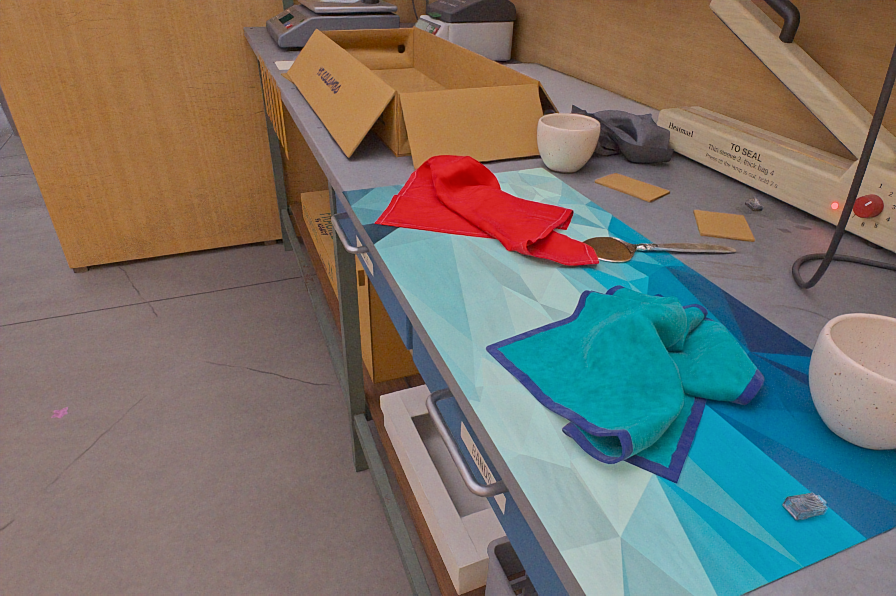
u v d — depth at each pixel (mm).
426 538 1054
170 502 1357
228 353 1832
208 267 2287
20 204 2750
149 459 1464
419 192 765
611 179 818
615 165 880
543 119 847
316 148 929
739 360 437
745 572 319
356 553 1257
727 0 804
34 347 1835
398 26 1672
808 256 628
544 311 534
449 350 481
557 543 331
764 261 629
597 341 457
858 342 425
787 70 739
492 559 805
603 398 414
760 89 900
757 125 916
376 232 664
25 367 1752
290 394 1678
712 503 357
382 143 944
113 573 1206
